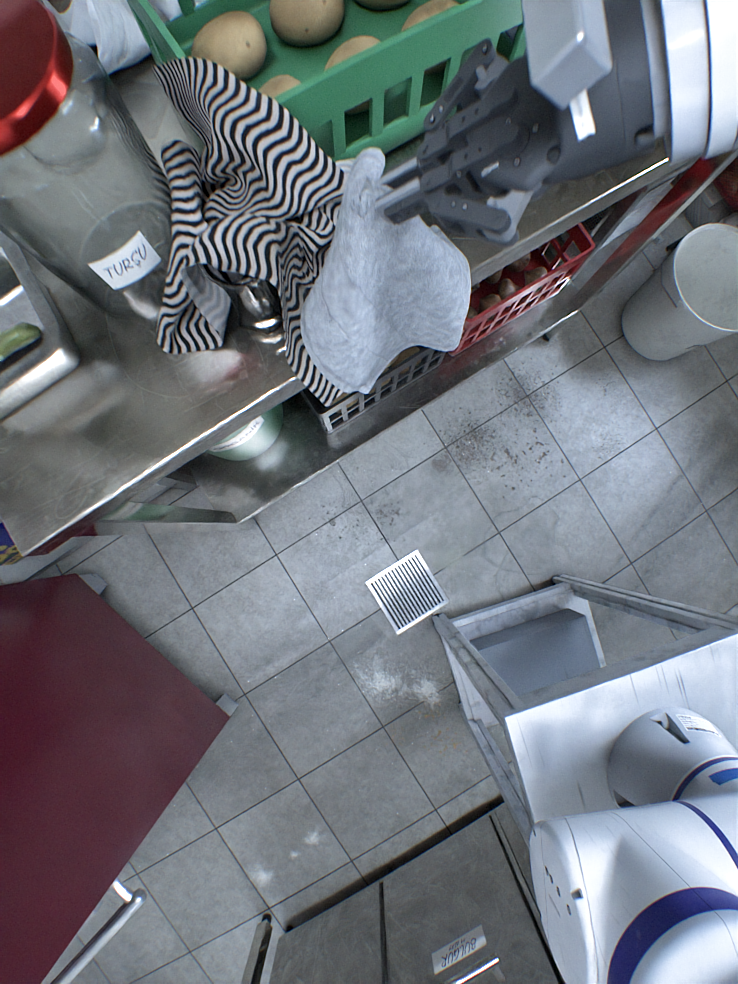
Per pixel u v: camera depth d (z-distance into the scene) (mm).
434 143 257
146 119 459
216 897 1298
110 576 1336
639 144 206
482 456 1350
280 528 1342
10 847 558
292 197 377
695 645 628
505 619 1183
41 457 445
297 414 1133
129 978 1286
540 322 1143
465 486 1347
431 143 259
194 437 446
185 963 1289
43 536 442
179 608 1332
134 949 1290
